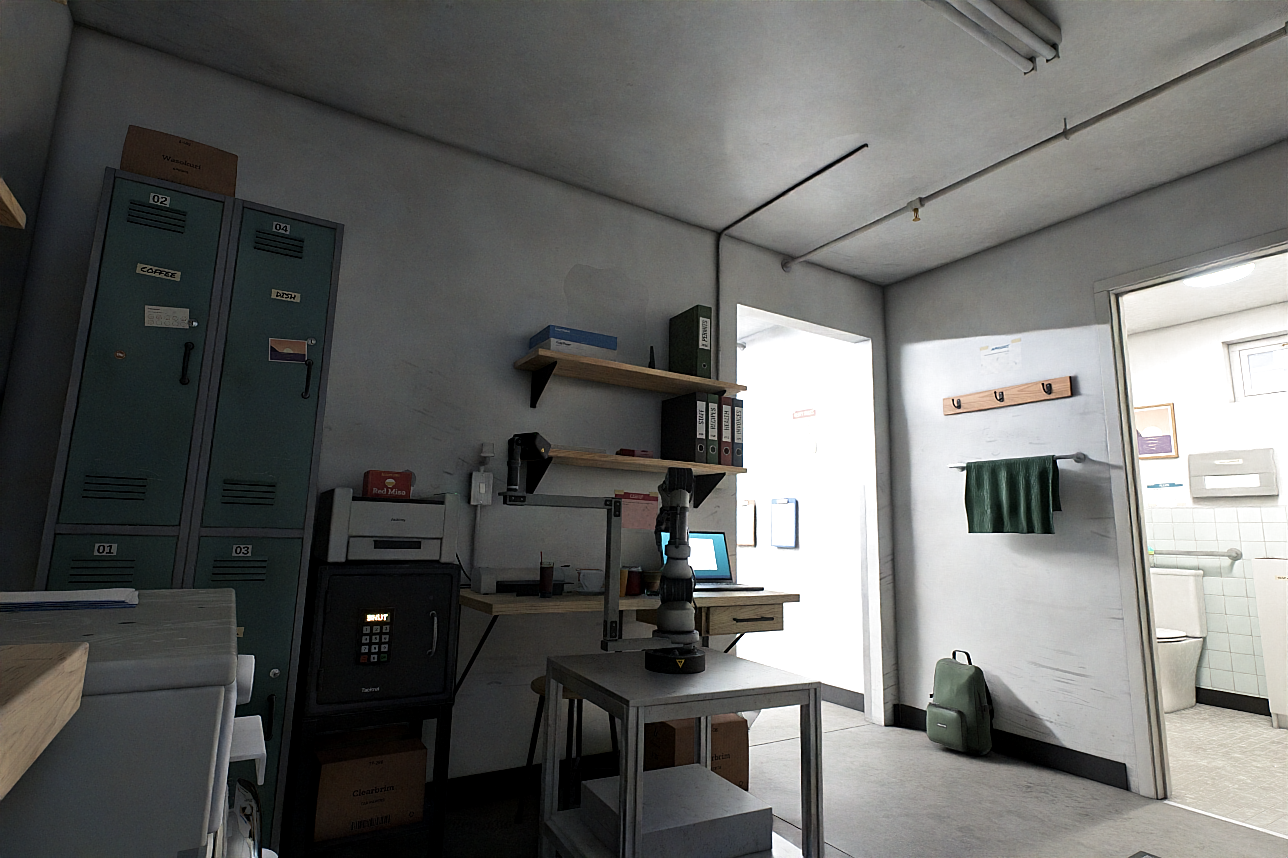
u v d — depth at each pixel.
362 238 2.344
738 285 3.265
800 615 4.154
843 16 1.882
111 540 1.523
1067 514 2.886
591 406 2.744
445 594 1.980
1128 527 2.673
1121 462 2.719
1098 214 2.908
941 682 3.134
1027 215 2.991
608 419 2.779
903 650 3.504
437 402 2.410
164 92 2.082
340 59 2.105
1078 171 2.630
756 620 2.318
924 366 3.579
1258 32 1.902
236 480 1.666
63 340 1.875
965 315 3.404
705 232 3.195
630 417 2.837
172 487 1.596
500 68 2.128
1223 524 4.078
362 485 2.241
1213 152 2.482
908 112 2.295
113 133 1.999
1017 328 3.164
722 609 2.300
